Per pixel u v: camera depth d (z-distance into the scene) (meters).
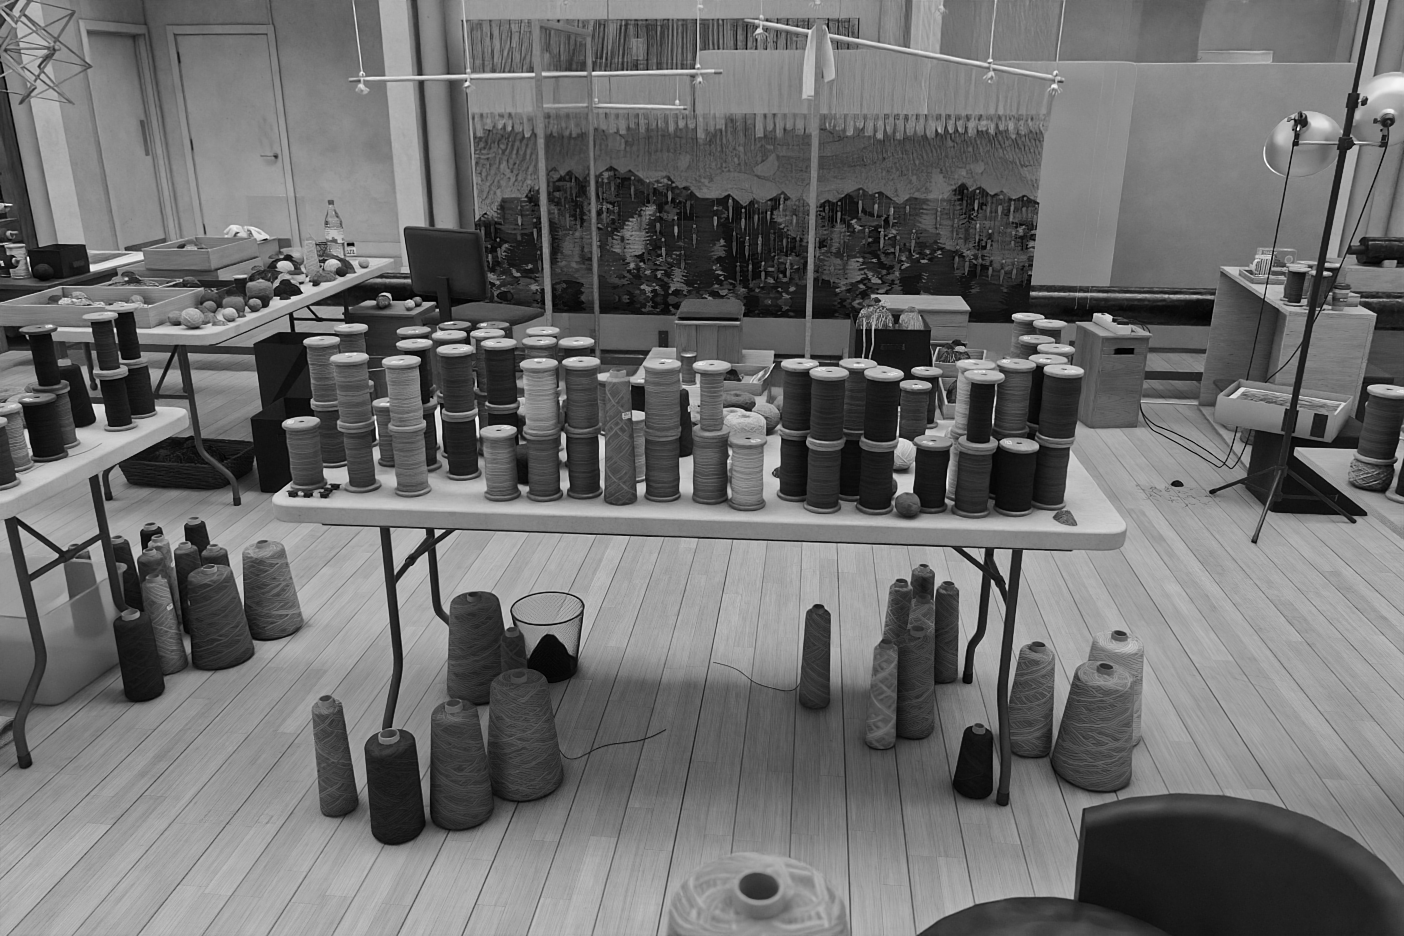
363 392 2.320
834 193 5.611
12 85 9.034
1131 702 2.538
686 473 2.504
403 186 8.927
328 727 2.410
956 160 5.435
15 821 2.466
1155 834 1.544
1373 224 8.578
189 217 10.703
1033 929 1.527
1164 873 1.541
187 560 3.229
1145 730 2.821
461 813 2.422
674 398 2.262
